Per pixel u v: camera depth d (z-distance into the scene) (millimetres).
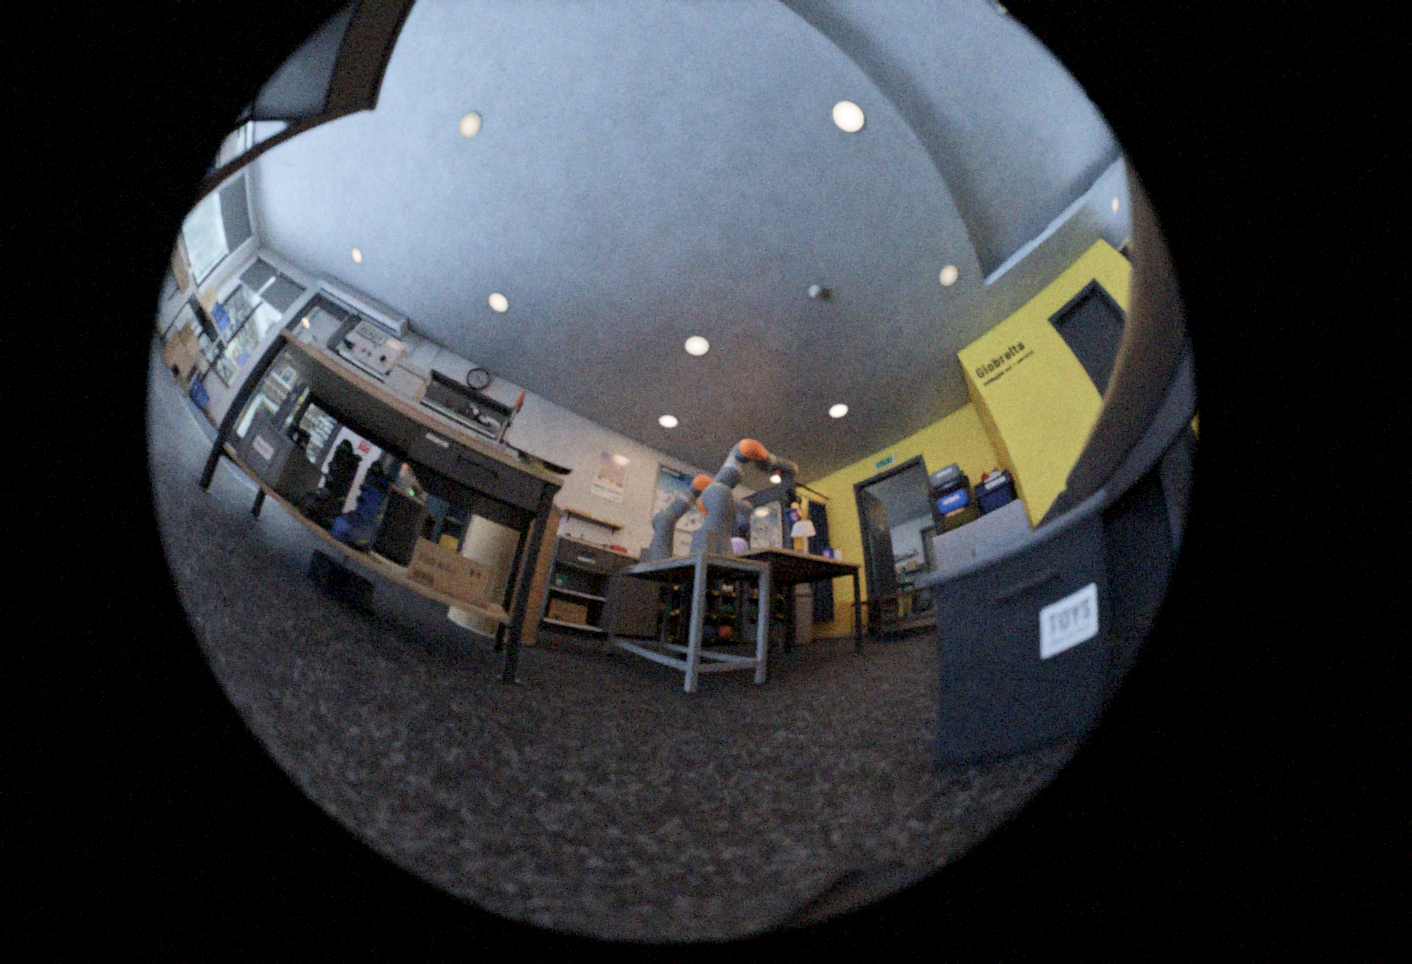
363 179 1138
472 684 483
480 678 550
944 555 1273
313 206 1064
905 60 525
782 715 584
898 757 189
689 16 615
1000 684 123
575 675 918
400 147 1053
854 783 166
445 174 1376
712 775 280
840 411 3145
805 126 1127
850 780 179
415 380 871
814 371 2738
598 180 1570
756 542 3640
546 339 2758
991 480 1714
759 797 194
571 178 1551
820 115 1040
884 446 3604
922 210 1313
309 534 908
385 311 2357
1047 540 169
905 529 6174
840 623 3008
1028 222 954
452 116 1003
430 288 2243
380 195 1338
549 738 348
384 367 1063
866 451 3742
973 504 1801
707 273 2098
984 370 1854
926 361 2363
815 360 2628
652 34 735
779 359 2684
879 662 1047
